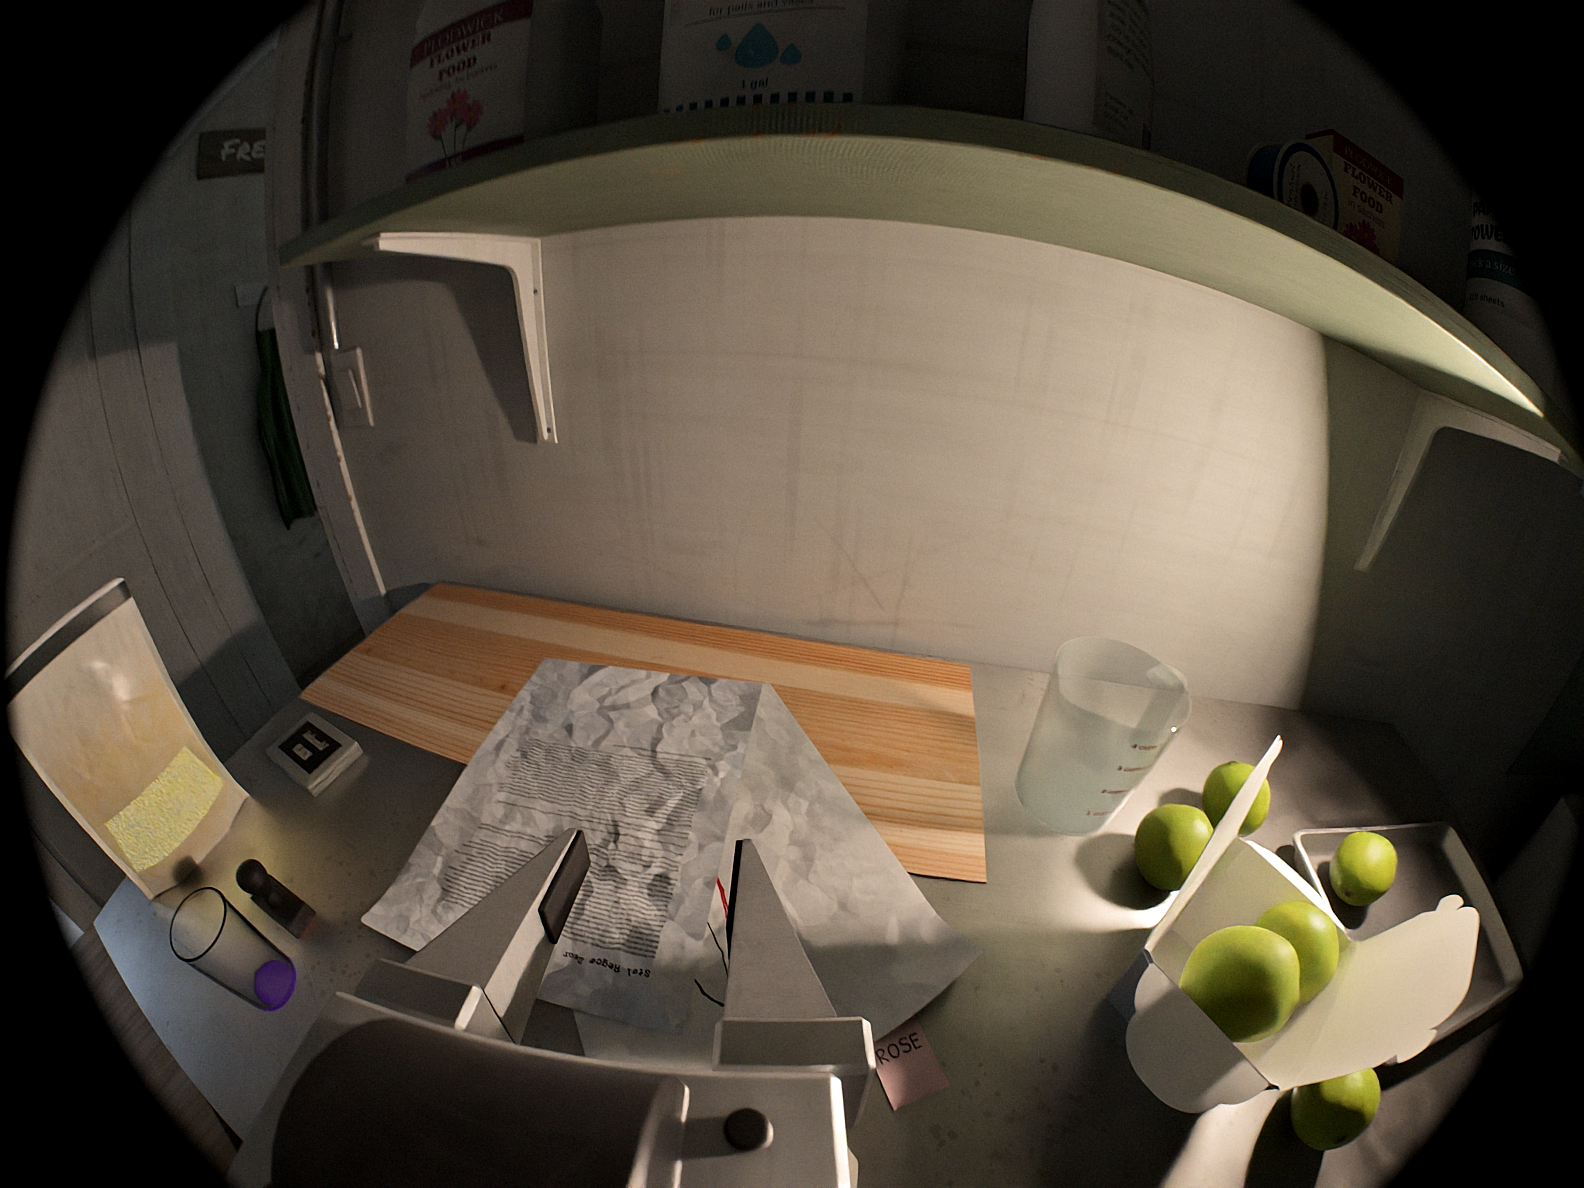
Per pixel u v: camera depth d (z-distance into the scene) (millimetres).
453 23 176
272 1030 185
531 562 654
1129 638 550
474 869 333
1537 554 303
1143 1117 203
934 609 582
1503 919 209
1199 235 207
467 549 664
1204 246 224
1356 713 526
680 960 300
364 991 67
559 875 120
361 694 468
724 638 600
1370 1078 135
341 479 624
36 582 380
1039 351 413
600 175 233
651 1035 256
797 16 181
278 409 1349
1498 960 175
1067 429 446
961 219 330
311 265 444
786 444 510
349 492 638
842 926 328
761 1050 73
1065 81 160
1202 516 456
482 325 481
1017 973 298
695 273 428
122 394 550
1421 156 159
